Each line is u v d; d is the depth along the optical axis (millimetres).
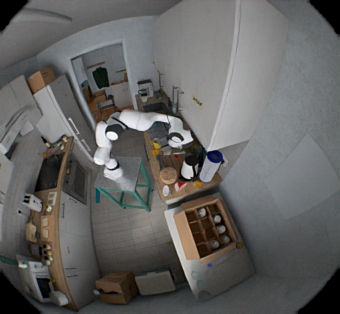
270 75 342
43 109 1092
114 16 901
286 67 284
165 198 1014
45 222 719
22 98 659
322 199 212
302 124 311
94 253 1229
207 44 339
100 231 1506
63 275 433
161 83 1170
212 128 519
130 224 1622
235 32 208
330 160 186
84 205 1500
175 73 736
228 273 641
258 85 375
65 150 1407
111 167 1026
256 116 525
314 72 162
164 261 1268
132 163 1242
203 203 974
